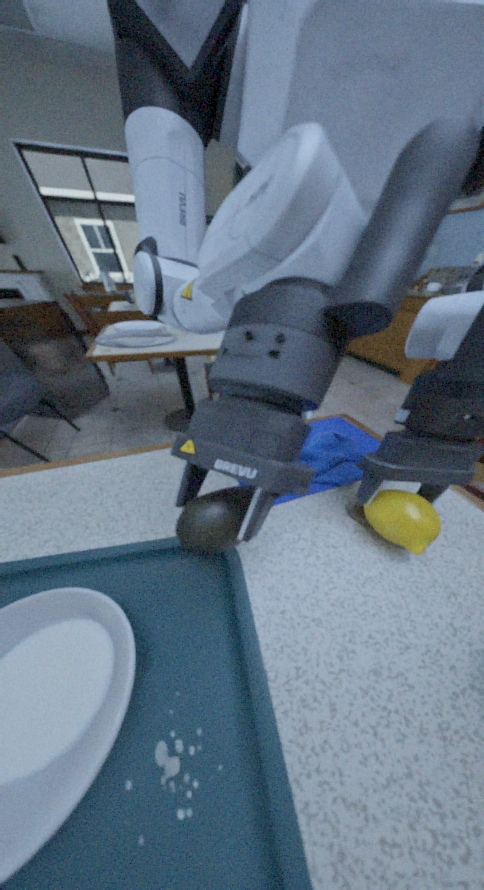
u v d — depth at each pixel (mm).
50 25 1713
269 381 123
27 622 187
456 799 144
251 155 250
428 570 256
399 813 140
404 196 96
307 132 92
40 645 183
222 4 192
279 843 123
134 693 176
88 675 170
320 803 143
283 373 122
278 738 151
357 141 233
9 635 181
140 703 172
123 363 2745
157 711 169
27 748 144
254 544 277
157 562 255
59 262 3096
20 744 145
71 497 329
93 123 2340
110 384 2242
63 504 319
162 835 132
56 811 114
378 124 224
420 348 213
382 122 223
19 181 2501
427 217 96
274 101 214
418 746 160
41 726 151
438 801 144
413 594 236
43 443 1475
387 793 146
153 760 152
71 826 134
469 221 2016
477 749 160
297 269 121
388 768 153
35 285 2994
